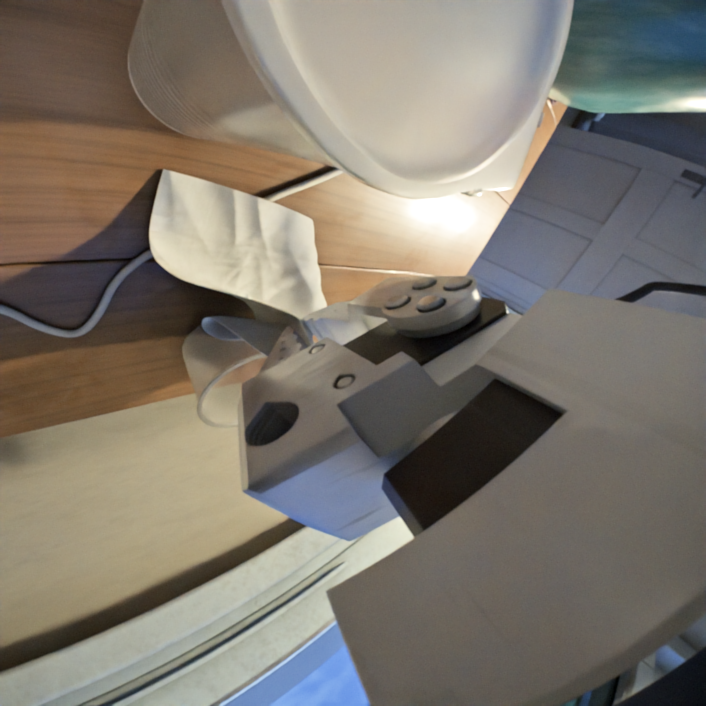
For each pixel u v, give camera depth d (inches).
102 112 3.14
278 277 8.40
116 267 5.32
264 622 7.42
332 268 9.69
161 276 6.17
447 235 12.58
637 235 33.91
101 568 5.01
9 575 3.85
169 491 7.54
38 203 3.52
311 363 2.52
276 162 5.76
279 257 7.82
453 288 2.23
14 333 4.61
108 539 5.69
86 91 2.74
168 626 3.87
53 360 5.62
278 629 7.62
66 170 3.46
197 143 4.49
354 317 3.29
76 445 7.50
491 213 13.58
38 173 3.20
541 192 42.47
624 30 2.04
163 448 8.71
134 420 9.17
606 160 33.30
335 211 7.90
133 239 5.15
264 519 7.81
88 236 4.51
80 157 3.46
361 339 2.83
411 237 11.05
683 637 7.49
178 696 4.69
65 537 5.24
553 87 4.12
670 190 28.33
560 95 4.30
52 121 2.78
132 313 6.32
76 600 4.14
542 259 45.86
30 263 4.11
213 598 4.69
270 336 5.62
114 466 7.49
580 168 36.59
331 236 8.56
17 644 2.75
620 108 3.88
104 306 5.55
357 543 11.70
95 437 8.02
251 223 6.46
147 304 6.43
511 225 48.06
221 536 6.93
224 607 4.59
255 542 7.09
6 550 4.26
